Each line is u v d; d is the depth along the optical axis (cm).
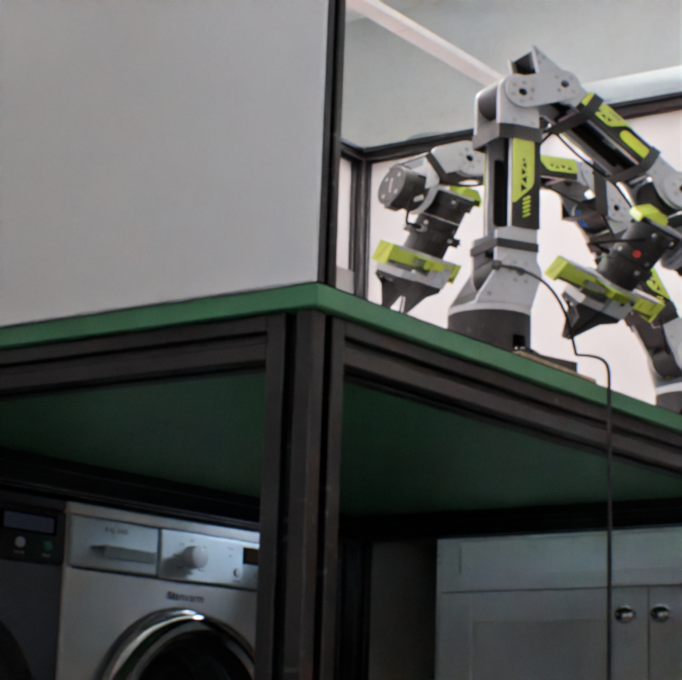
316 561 155.6
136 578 293.9
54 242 177.3
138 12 179.5
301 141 162.8
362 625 310.5
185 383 195.5
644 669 291.3
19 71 187.3
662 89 399.5
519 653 305.7
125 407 211.3
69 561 281.0
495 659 308.0
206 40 173.0
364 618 310.7
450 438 228.1
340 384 160.9
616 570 299.0
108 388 176.2
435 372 176.9
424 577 357.1
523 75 211.3
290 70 165.9
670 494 277.7
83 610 282.2
